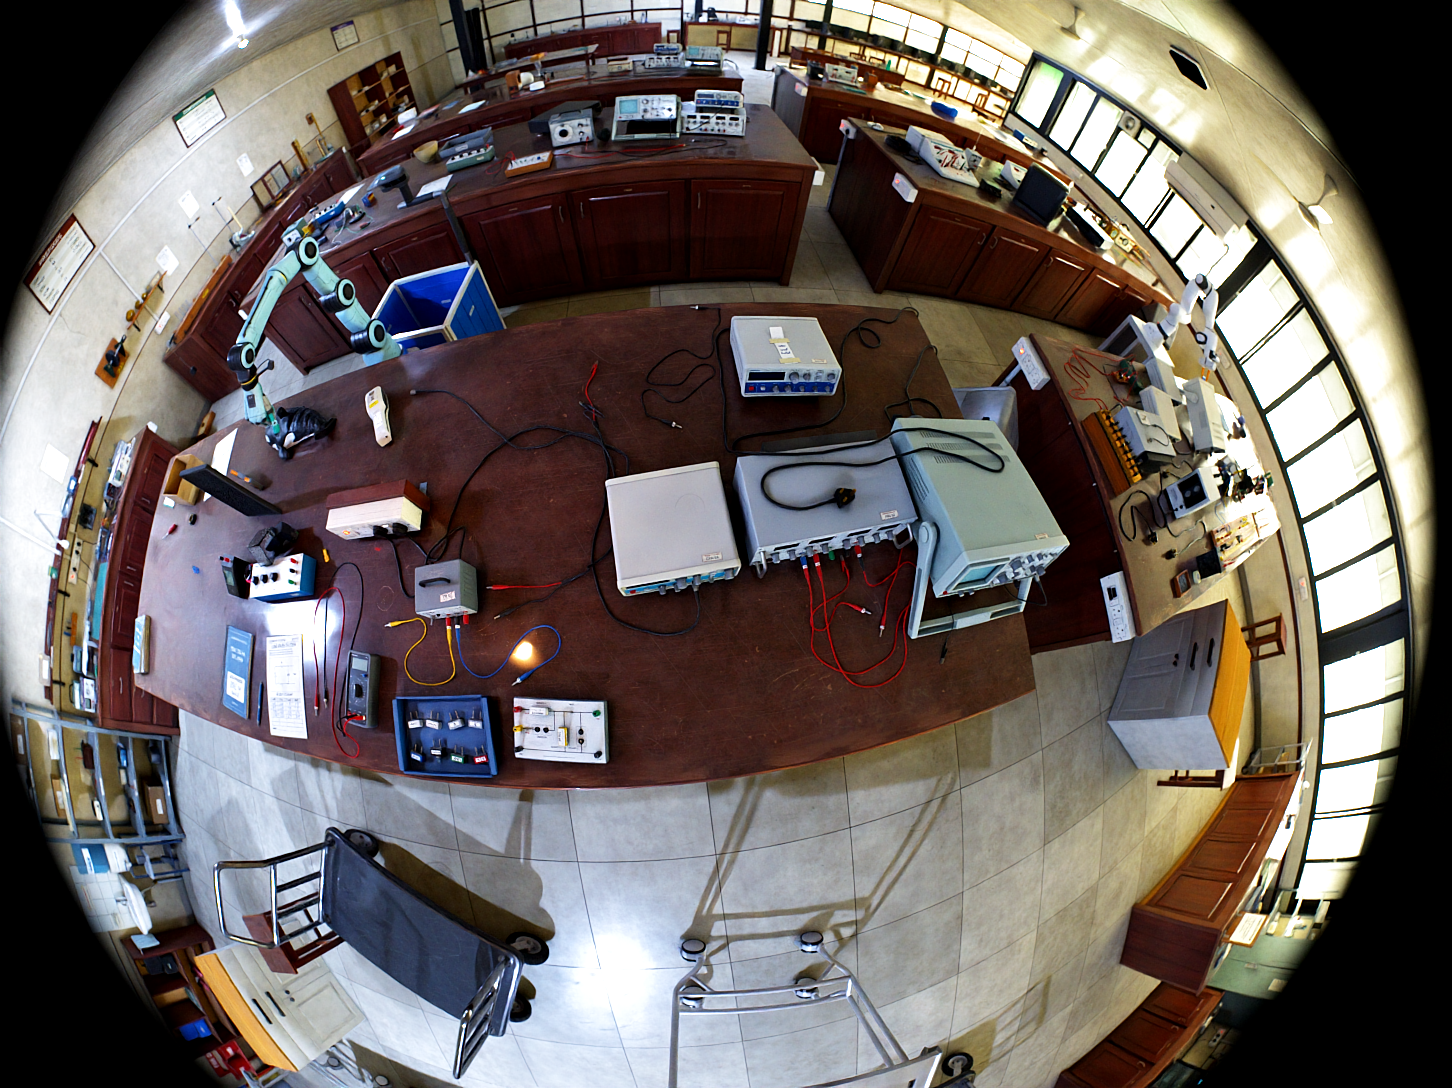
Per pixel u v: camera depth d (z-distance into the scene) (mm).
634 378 1086
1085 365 1286
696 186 1752
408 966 836
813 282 2521
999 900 1265
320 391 1069
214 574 806
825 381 997
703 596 899
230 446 983
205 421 1989
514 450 1001
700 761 782
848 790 1523
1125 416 1061
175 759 1020
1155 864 1137
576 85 2298
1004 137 2748
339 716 733
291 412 936
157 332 1149
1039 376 1285
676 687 832
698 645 864
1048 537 715
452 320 1474
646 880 1361
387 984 903
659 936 1260
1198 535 1040
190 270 1349
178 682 633
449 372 1087
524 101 2290
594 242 1998
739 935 1273
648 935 1259
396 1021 780
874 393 1109
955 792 1504
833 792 1520
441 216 1573
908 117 2644
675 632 866
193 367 1565
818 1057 947
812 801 1506
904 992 1099
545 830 1410
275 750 1318
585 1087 802
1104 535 1089
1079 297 2300
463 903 1223
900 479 862
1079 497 1208
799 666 856
